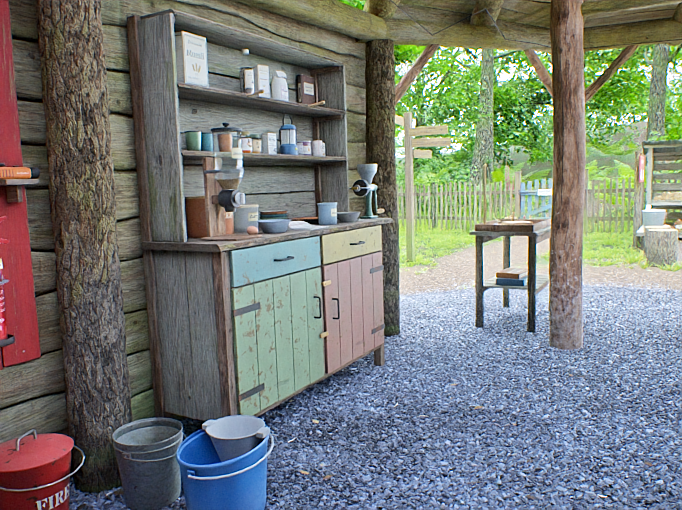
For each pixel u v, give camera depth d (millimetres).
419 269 7431
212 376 2427
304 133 3528
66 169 2037
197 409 2495
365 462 2348
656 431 2526
